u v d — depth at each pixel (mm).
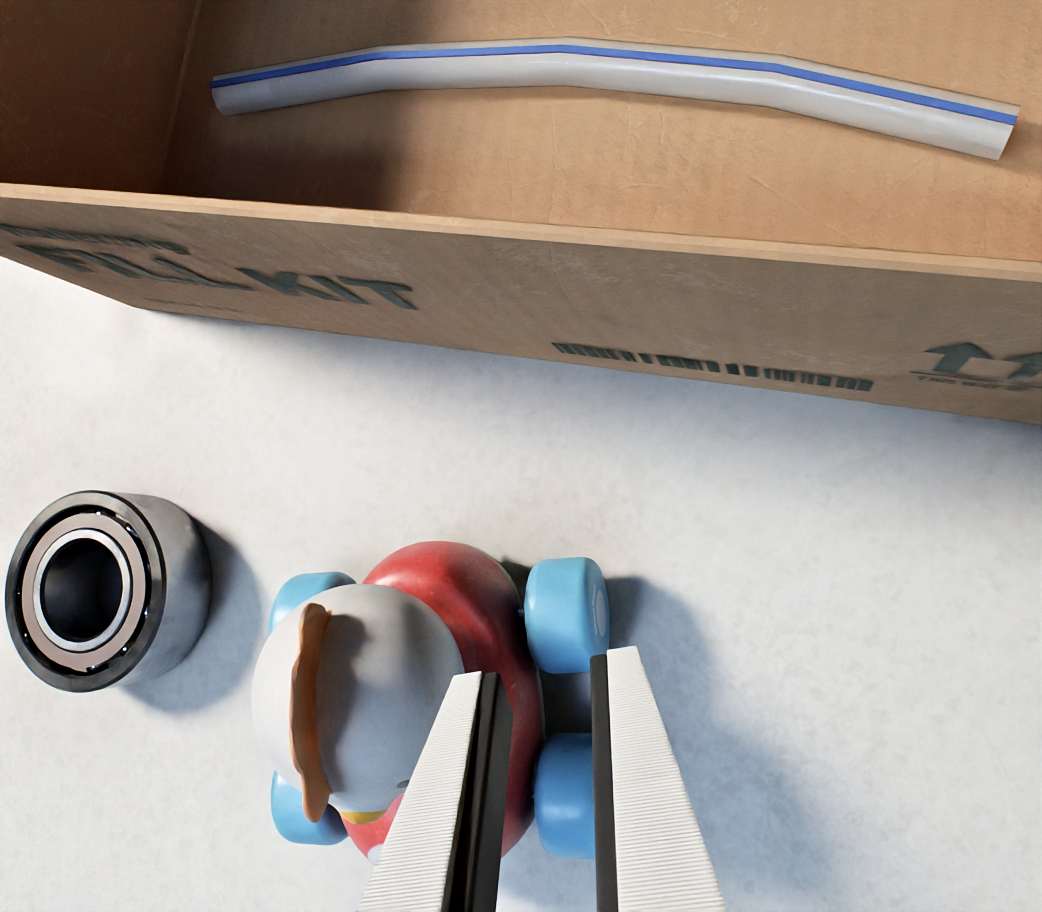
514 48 251
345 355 275
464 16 274
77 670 273
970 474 216
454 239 150
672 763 75
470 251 156
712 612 230
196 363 292
